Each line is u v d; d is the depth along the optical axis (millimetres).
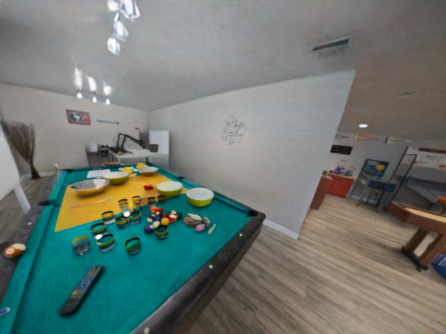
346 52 918
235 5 703
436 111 1474
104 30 944
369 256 1535
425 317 868
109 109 3598
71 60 1385
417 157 2848
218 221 920
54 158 2959
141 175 1741
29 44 1078
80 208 841
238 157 2223
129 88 2291
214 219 939
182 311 368
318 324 845
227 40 999
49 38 1013
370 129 3010
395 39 717
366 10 600
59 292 375
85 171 1630
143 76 1778
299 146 1561
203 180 2997
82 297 368
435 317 864
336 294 1061
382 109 1785
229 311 900
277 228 1944
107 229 696
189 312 377
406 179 2939
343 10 628
